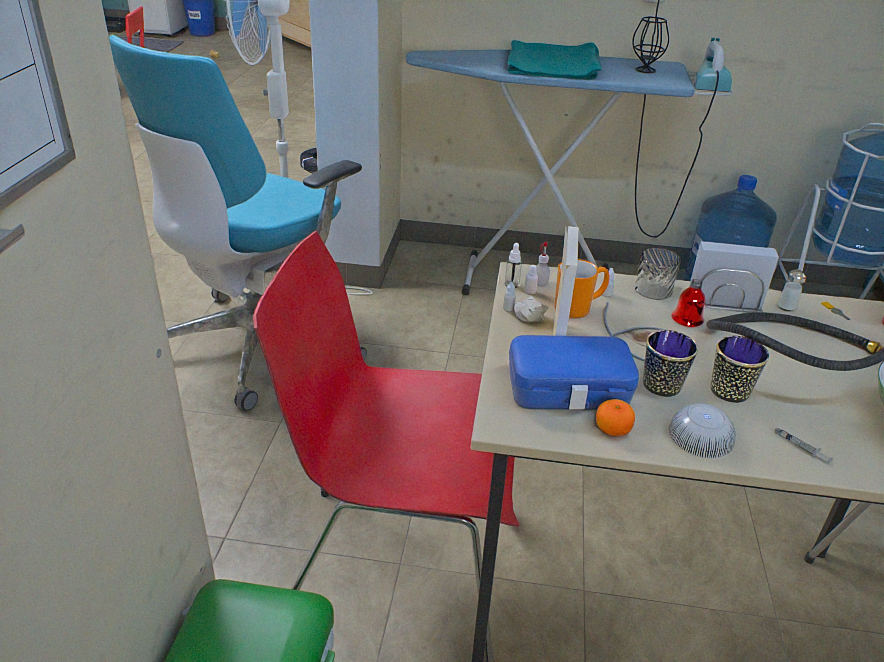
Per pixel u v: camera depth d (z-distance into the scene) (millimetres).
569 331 1502
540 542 2010
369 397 1773
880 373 1281
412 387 1801
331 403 1679
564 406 1299
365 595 1856
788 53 2724
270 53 5744
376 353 2672
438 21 2837
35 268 873
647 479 2215
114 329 1060
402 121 3070
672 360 1289
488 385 1353
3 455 855
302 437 1500
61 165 874
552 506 2116
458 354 2687
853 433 1283
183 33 6127
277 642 1303
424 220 3301
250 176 2070
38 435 915
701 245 1548
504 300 1543
